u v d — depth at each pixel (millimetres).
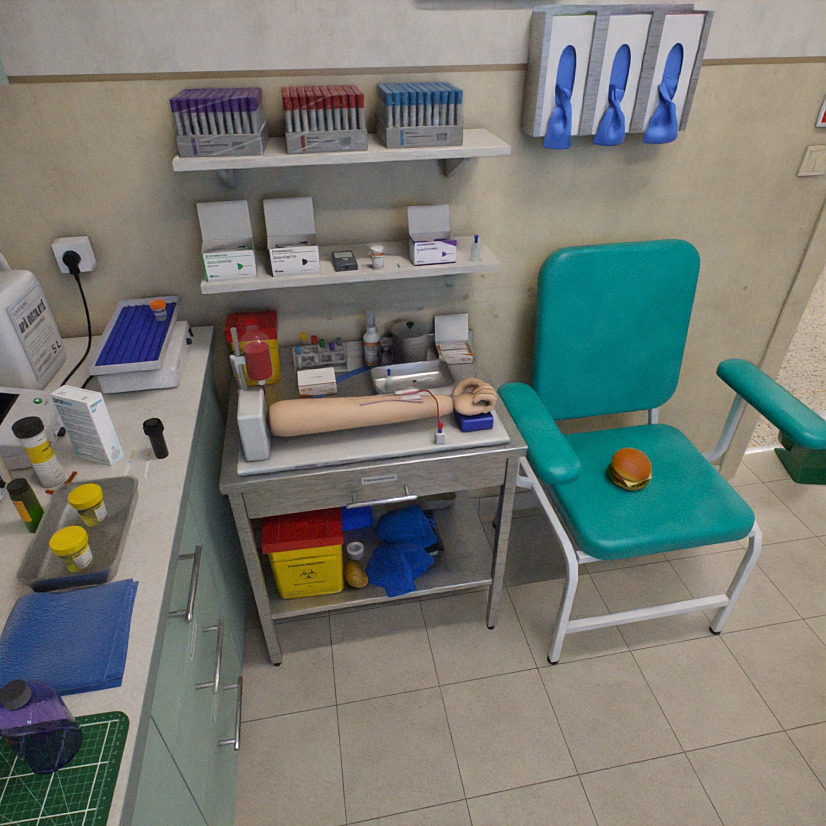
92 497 978
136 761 715
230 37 1265
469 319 1774
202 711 1175
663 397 1847
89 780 684
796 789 1488
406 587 1687
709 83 1506
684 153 1600
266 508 1393
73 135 1315
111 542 982
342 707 1663
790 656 1784
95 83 1268
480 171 1527
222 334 1654
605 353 1728
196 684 1148
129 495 1072
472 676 1737
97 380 1395
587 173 1582
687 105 1443
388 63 1348
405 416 1374
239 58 1290
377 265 1414
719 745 1575
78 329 1570
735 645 1815
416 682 1722
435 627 1871
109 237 1452
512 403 1557
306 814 1447
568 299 1634
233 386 1628
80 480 1109
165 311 1438
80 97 1277
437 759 1550
